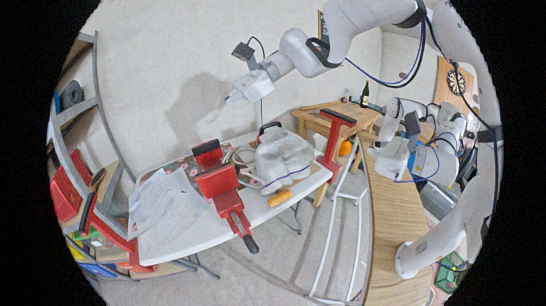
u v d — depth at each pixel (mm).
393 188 387
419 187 1020
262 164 460
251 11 465
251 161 599
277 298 523
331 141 509
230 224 347
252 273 694
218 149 301
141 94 384
